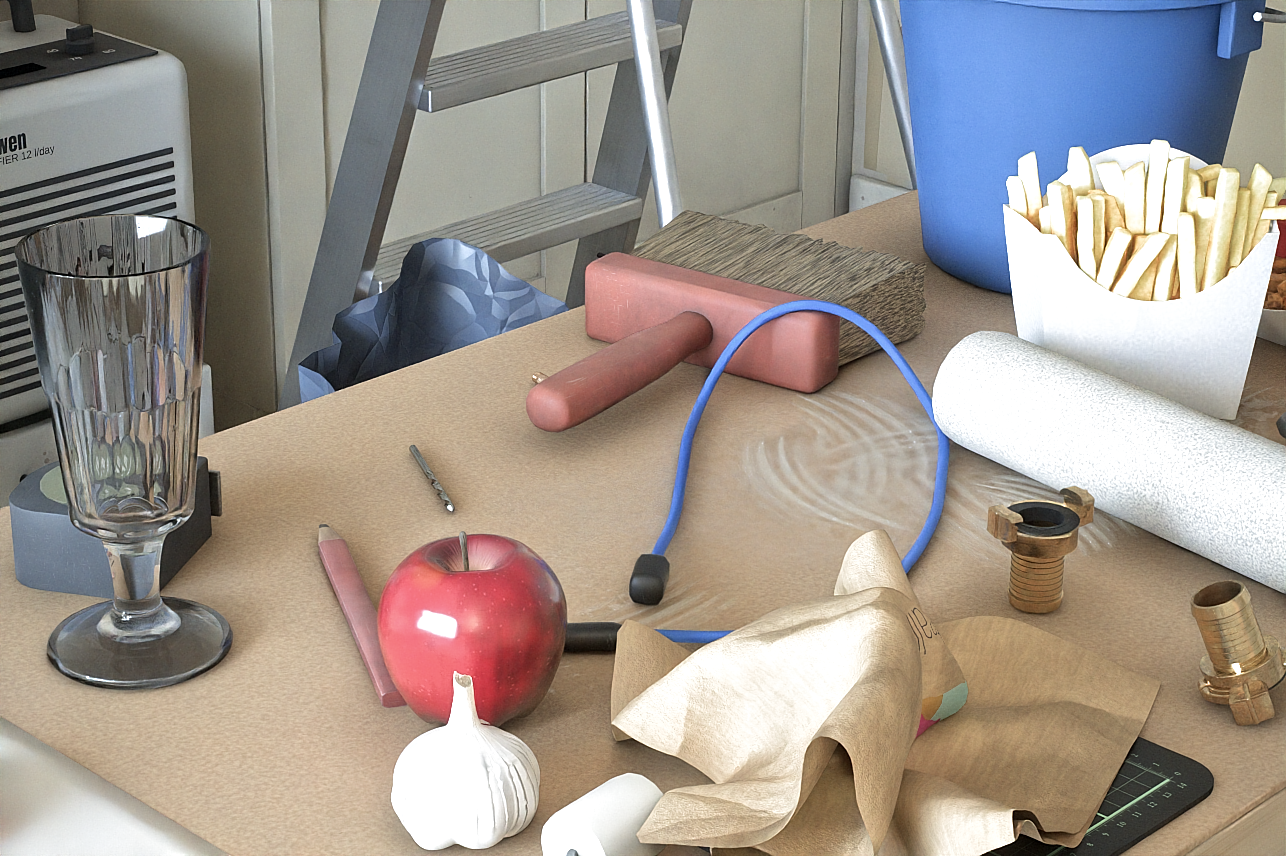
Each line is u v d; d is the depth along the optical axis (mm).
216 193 2999
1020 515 1178
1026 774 1062
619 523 1282
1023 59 1486
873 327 1416
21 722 1104
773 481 1325
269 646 1166
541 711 1117
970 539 1270
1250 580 1233
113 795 1053
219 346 3075
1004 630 1147
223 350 3072
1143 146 1390
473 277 2244
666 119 2300
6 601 1202
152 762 1076
